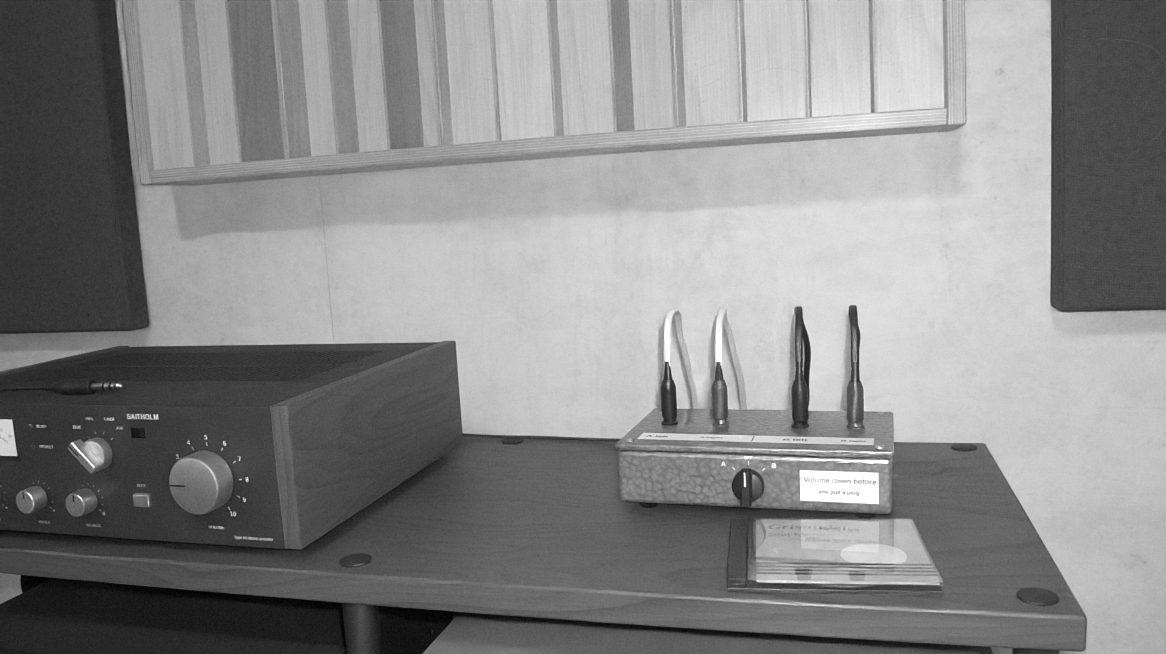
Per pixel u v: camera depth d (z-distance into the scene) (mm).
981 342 1039
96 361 1023
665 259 1123
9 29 1280
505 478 929
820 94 1034
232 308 1300
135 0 1152
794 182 1069
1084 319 1006
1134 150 927
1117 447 1015
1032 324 1022
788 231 1079
